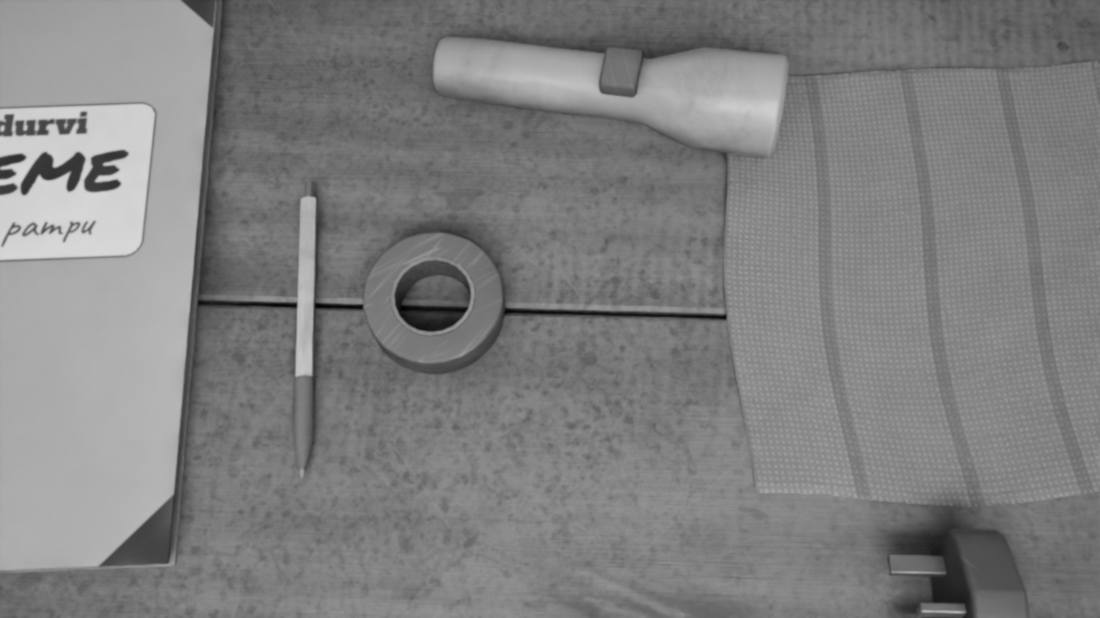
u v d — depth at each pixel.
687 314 0.488
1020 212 0.499
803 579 0.441
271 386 0.471
